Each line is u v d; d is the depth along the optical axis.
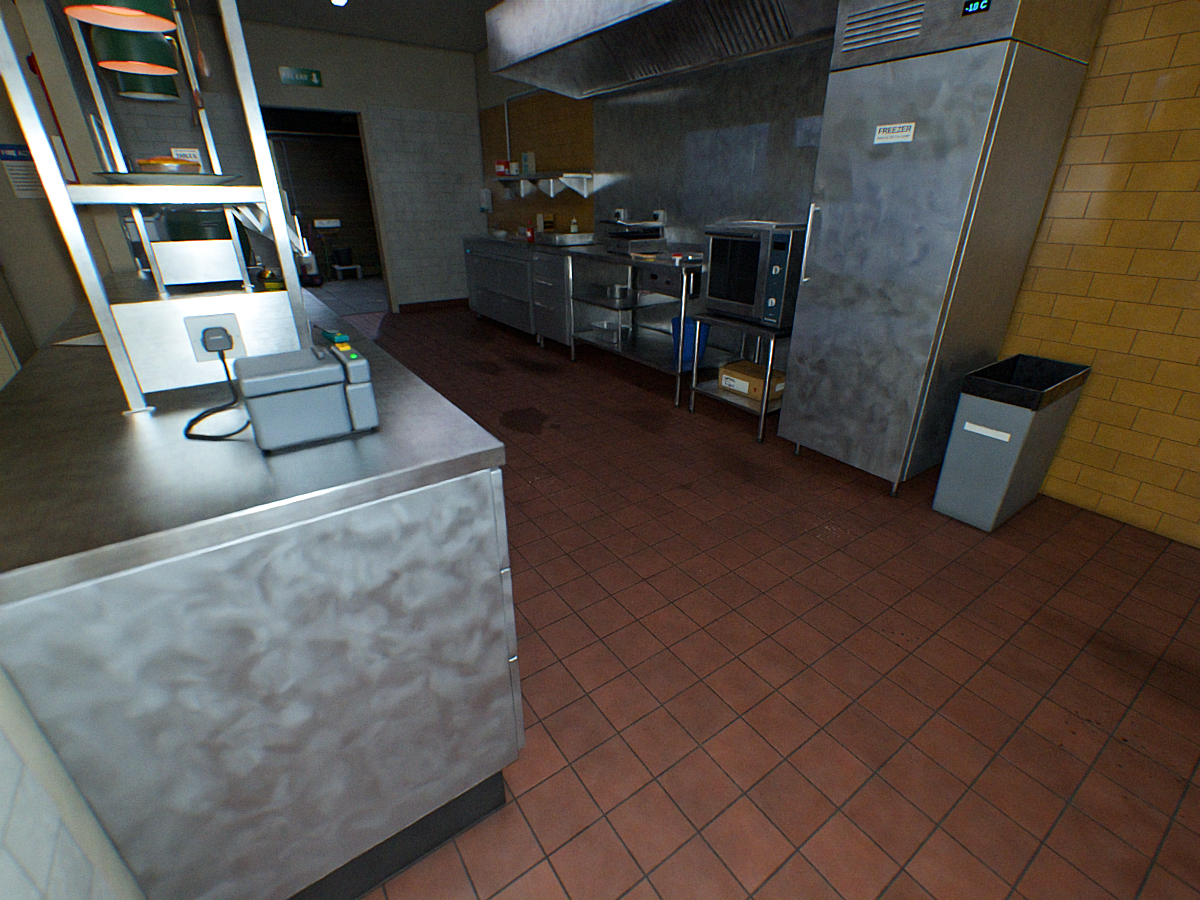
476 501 0.937
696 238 3.981
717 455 2.960
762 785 1.307
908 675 1.607
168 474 0.826
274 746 0.874
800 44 2.872
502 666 1.109
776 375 3.222
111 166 3.123
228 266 2.449
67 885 0.631
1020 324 2.494
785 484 2.665
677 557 2.127
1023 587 1.969
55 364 1.355
